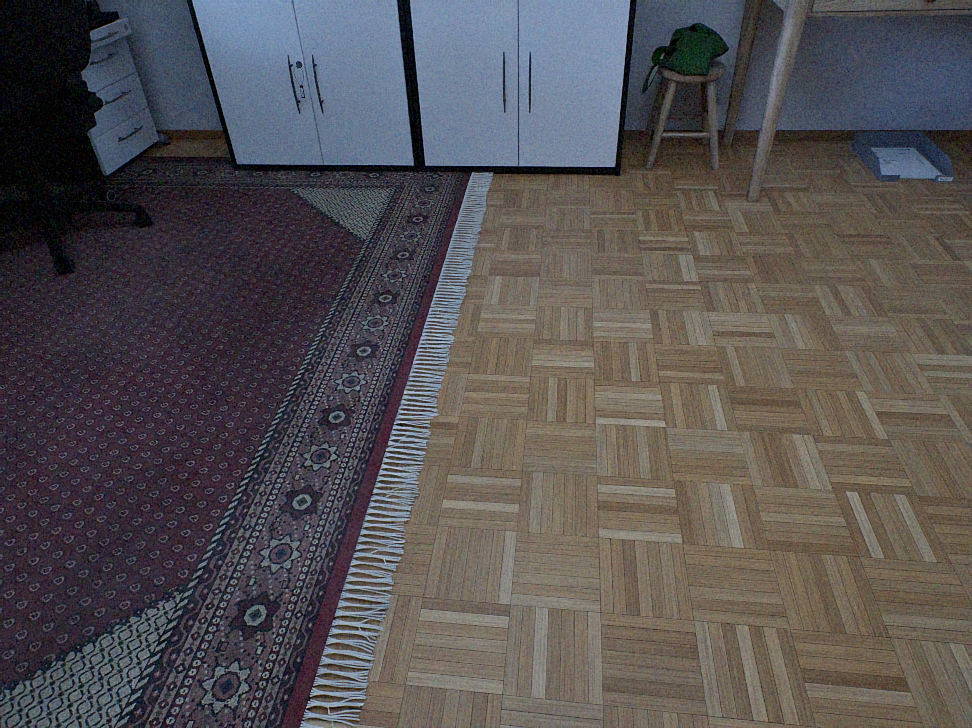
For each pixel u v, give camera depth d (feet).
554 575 4.074
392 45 7.971
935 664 3.554
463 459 4.858
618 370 5.572
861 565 4.038
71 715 3.509
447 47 7.910
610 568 4.096
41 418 5.364
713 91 8.197
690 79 8.049
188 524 4.463
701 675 3.561
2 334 6.329
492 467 4.785
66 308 6.642
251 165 9.176
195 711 3.498
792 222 7.459
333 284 6.784
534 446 4.930
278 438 5.069
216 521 4.473
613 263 6.929
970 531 4.194
